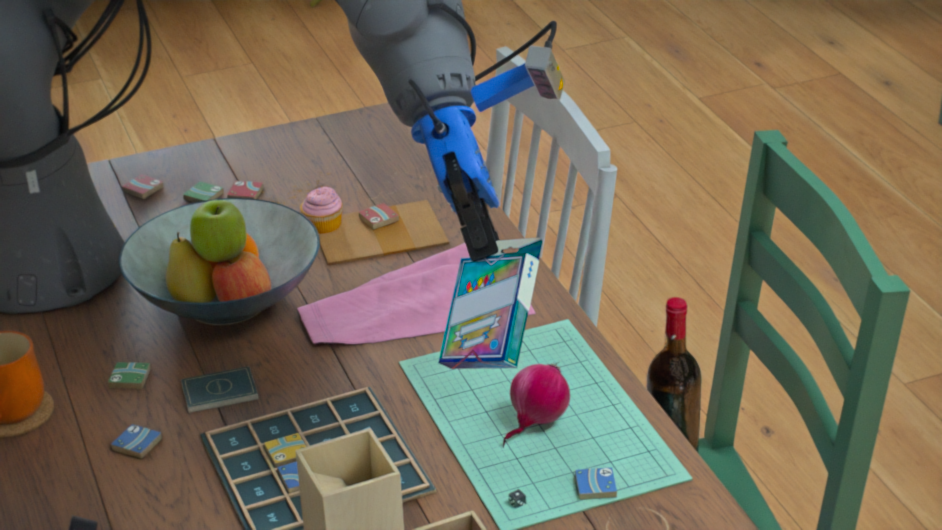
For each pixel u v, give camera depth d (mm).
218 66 4749
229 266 2334
